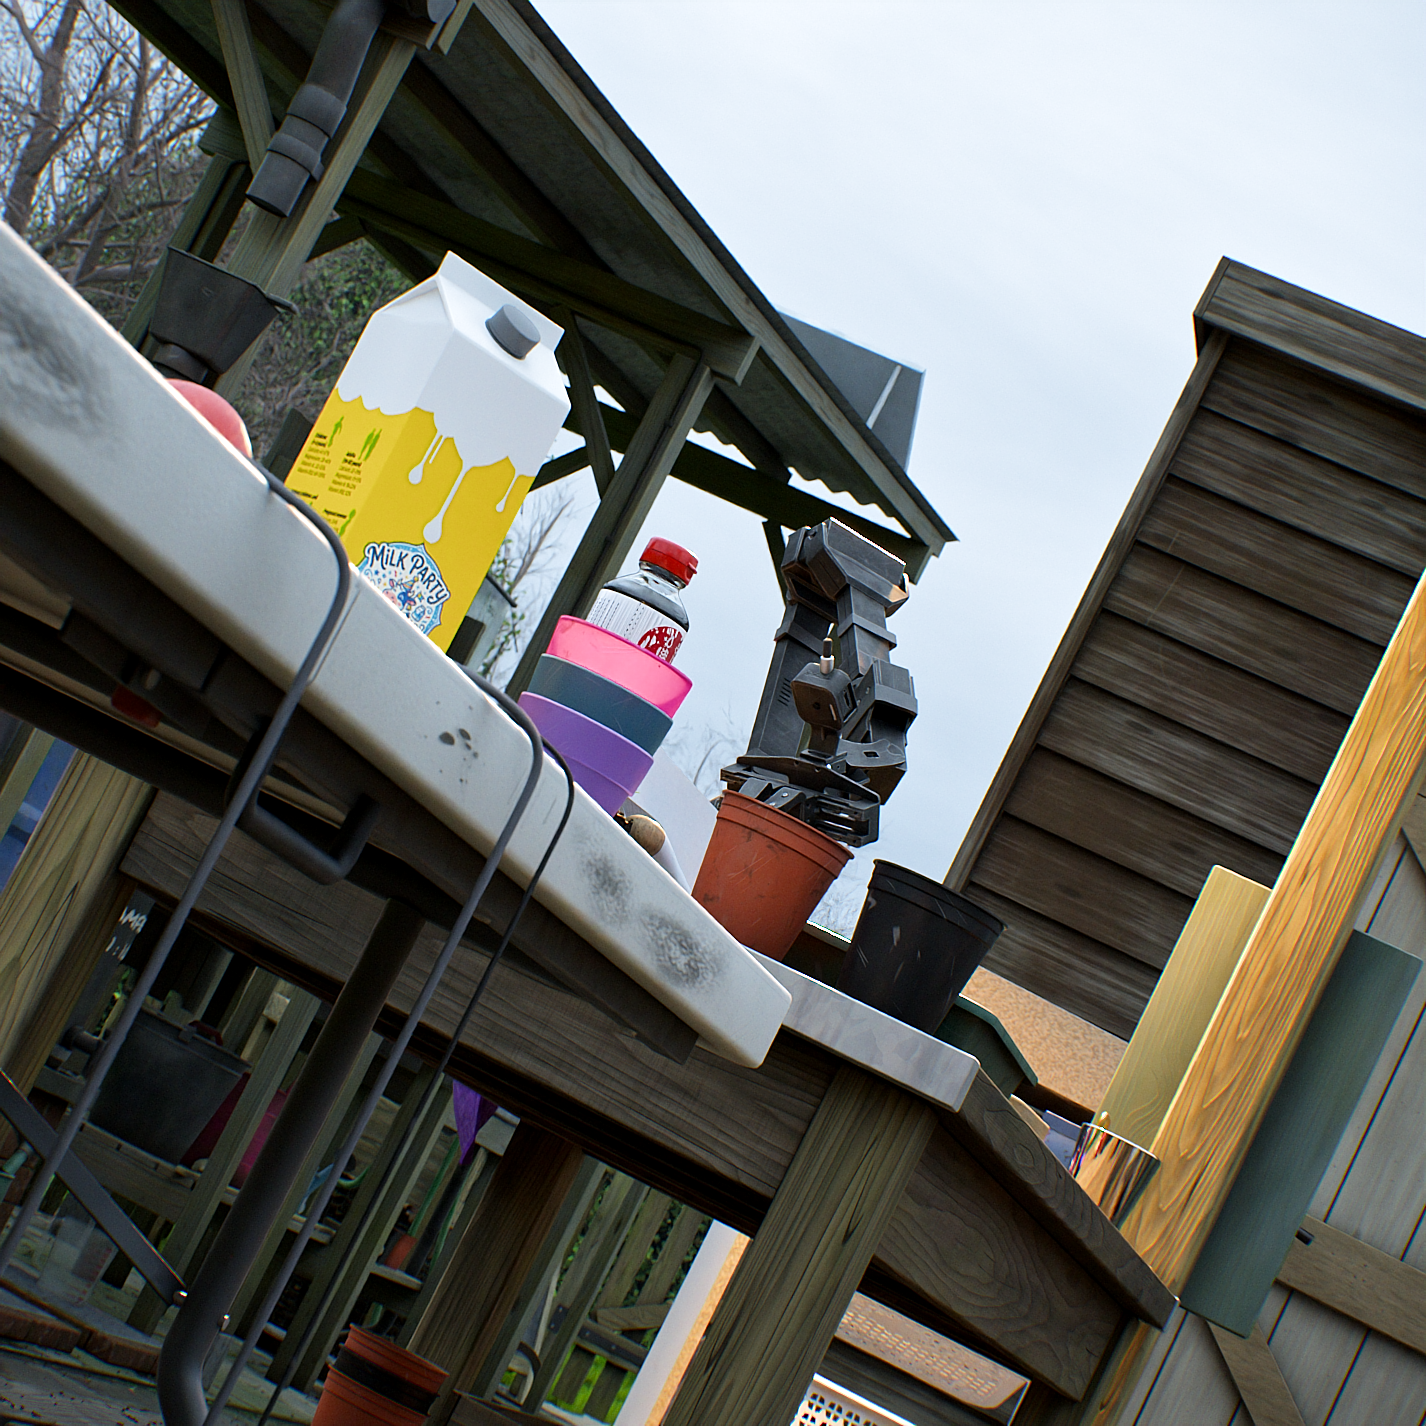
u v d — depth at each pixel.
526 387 2.179
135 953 8.306
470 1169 10.051
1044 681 6.035
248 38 5.907
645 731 2.199
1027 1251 3.569
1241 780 5.955
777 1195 2.850
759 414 9.163
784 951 2.964
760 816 2.942
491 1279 4.445
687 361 7.683
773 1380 2.815
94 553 1.315
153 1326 7.588
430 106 6.960
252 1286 7.452
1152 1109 4.553
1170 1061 4.562
